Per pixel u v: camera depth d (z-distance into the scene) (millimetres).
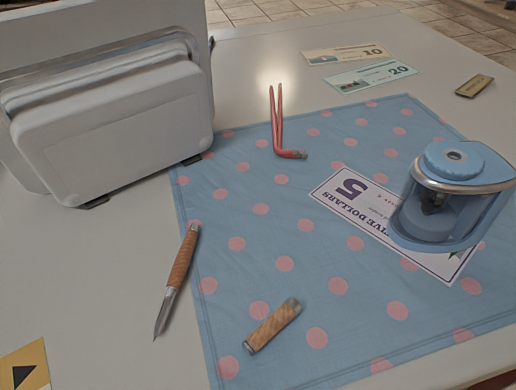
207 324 269
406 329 259
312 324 265
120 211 359
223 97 514
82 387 242
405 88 512
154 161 373
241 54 619
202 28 346
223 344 257
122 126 319
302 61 589
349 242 318
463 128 437
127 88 303
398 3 3028
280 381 238
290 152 395
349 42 638
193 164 406
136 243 329
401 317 266
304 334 260
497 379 700
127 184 388
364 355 248
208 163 406
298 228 332
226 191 372
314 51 614
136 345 261
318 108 482
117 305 284
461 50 595
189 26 337
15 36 264
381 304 274
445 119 452
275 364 246
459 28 2580
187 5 321
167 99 327
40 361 254
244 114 479
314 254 311
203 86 340
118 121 313
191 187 378
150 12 307
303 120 461
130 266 311
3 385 244
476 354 246
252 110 485
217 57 614
